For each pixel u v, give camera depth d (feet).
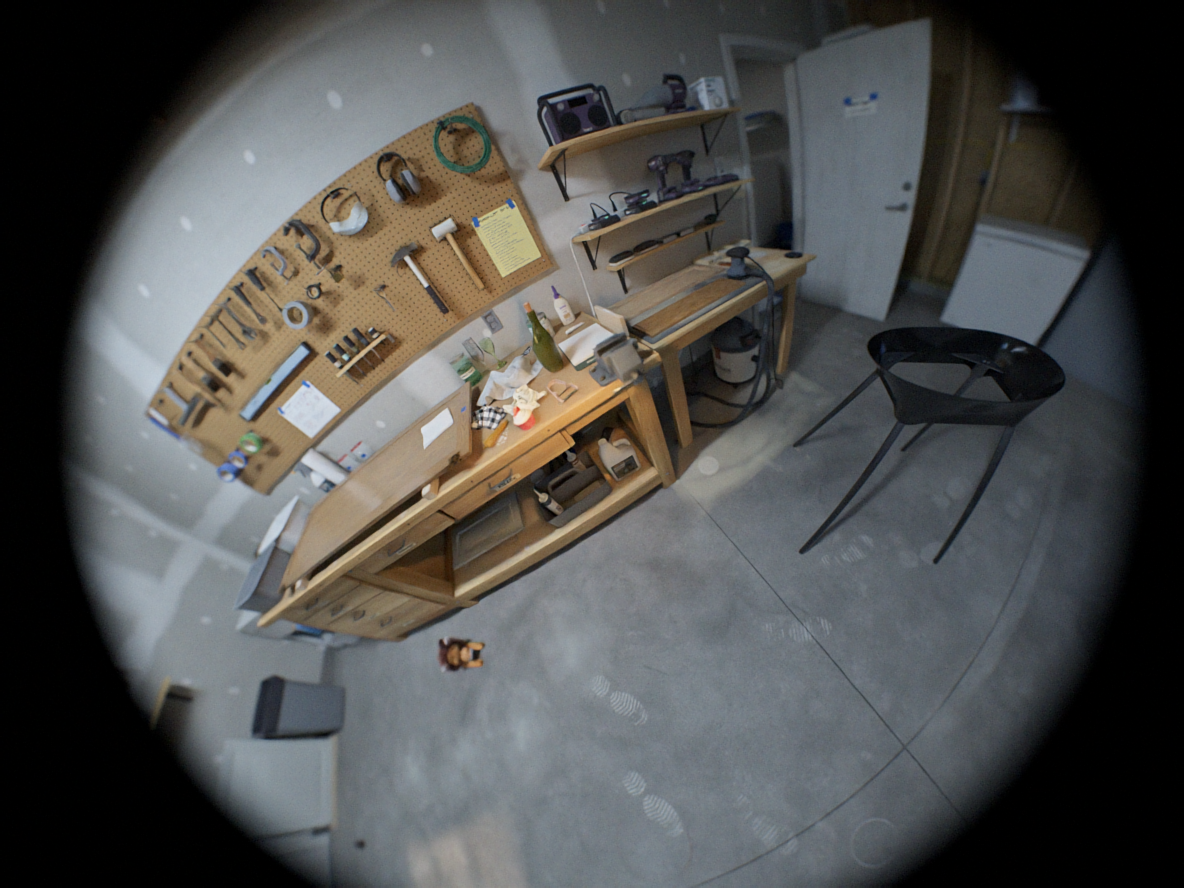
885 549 2.551
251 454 2.717
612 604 3.650
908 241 4.913
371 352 3.158
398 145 1.951
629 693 2.679
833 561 2.818
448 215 2.711
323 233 2.069
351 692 3.404
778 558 3.196
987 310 3.023
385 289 2.834
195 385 1.758
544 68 2.044
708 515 4.093
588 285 4.241
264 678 2.310
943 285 4.448
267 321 2.155
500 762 2.287
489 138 2.219
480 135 2.167
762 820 1.166
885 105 2.188
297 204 1.758
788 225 7.957
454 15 1.262
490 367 4.256
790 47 2.416
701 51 2.340
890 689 1.537
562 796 1.861
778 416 4.779
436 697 3.162
